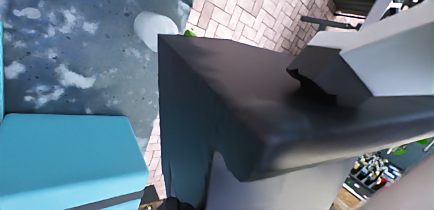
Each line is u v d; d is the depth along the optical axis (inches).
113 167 14.73
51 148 14.07
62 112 18.12
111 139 17.49
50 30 14.62
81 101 18.60
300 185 3.33
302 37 95.96
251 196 2.89
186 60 3.31
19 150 12.92
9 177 11.14
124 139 18.20
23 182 11.19
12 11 13.00
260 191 2.92
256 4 67.99
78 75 17.29
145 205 75.81
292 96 2.04
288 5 77.85
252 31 73.71
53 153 13.75
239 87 2.13
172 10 19.12
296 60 2.15
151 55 20.28
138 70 20.31
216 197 2.57
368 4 81.95
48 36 14.73
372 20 64.01
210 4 57.71
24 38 14.02
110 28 16.84
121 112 21.71
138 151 17.47
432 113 2.05
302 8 84.05
